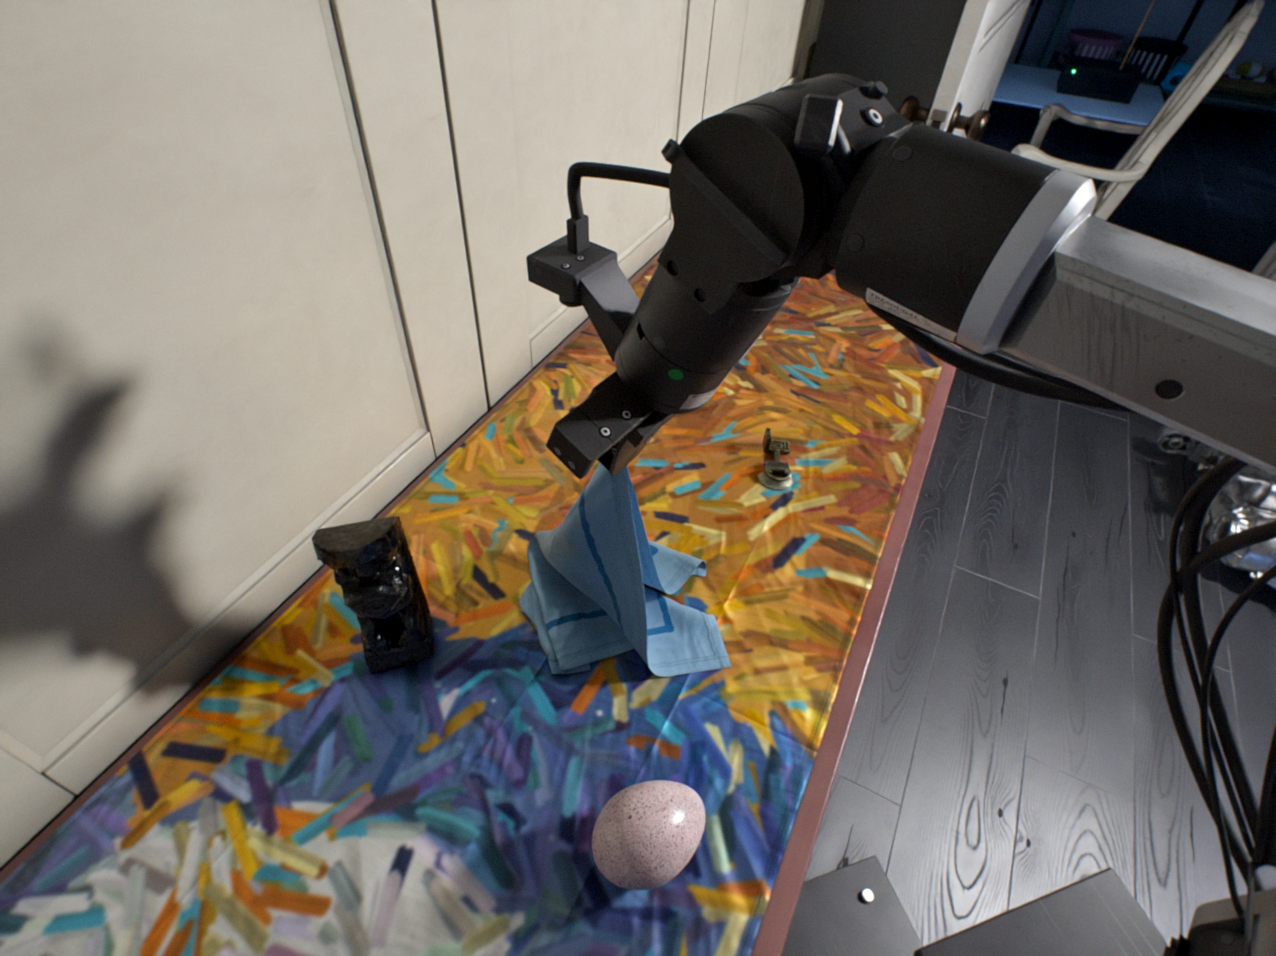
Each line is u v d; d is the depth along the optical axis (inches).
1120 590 61.03
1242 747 50.82
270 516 21.26
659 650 21.71
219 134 15.56
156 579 18.35
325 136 18.09
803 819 18.29
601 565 20.23
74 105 12.89
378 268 21.57
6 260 12.82
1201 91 63.55
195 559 19.27
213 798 18.14
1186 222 119.03
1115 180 69.84
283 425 20.41
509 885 16.92
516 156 25.85
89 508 15.99
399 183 20.69
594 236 33.87
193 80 14.64
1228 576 62.53
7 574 14.86
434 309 24.37
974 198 7.75
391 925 16.23
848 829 45.98
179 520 18.34
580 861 17.36
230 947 15.80
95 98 13.15
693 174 9.12
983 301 7.90
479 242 25.29
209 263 16.48
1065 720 52.01
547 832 17.82
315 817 17.90
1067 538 65.29
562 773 18.92
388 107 19.27
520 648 21.67
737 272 9.76
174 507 18.06
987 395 81.10
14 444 14.07
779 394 31.47
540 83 25.53
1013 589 60.76
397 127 19.83
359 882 16.85
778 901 16.89
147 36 13.55
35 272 13.31
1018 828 46.31
